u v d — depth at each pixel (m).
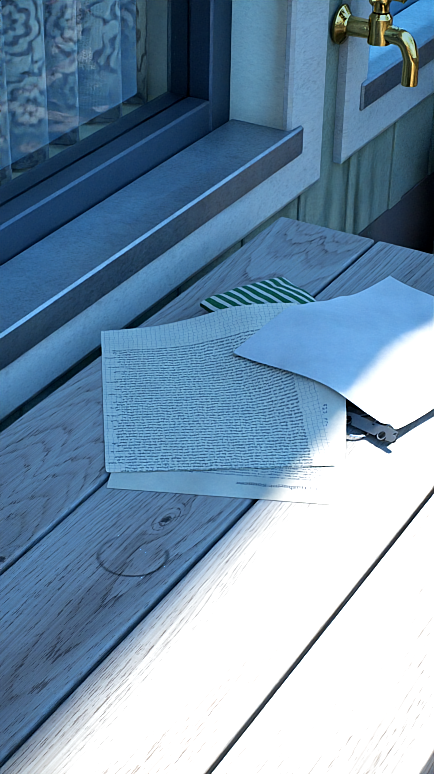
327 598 1.290
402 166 2.489
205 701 1.181
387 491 1.426
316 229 1.910
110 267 1.736
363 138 2.283
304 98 2.077
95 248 1.756
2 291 1.662
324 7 2.043
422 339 1.649
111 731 1.151
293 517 1.388
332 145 2.230
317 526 1.377
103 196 1.873
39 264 1.719
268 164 2.024
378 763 1.127
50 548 1.343
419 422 1.529
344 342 1.601
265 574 1.317
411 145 2.513
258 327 1.643
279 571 1.321
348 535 1.366
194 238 1.904
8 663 1.214
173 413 1.534
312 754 1.134
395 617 1.270
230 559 1.334
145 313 1.870
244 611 1.274
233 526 1.376
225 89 2.074
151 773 1.115
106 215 1.833
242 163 1.975
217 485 1.429
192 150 2.009
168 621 1.261
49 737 1.145
